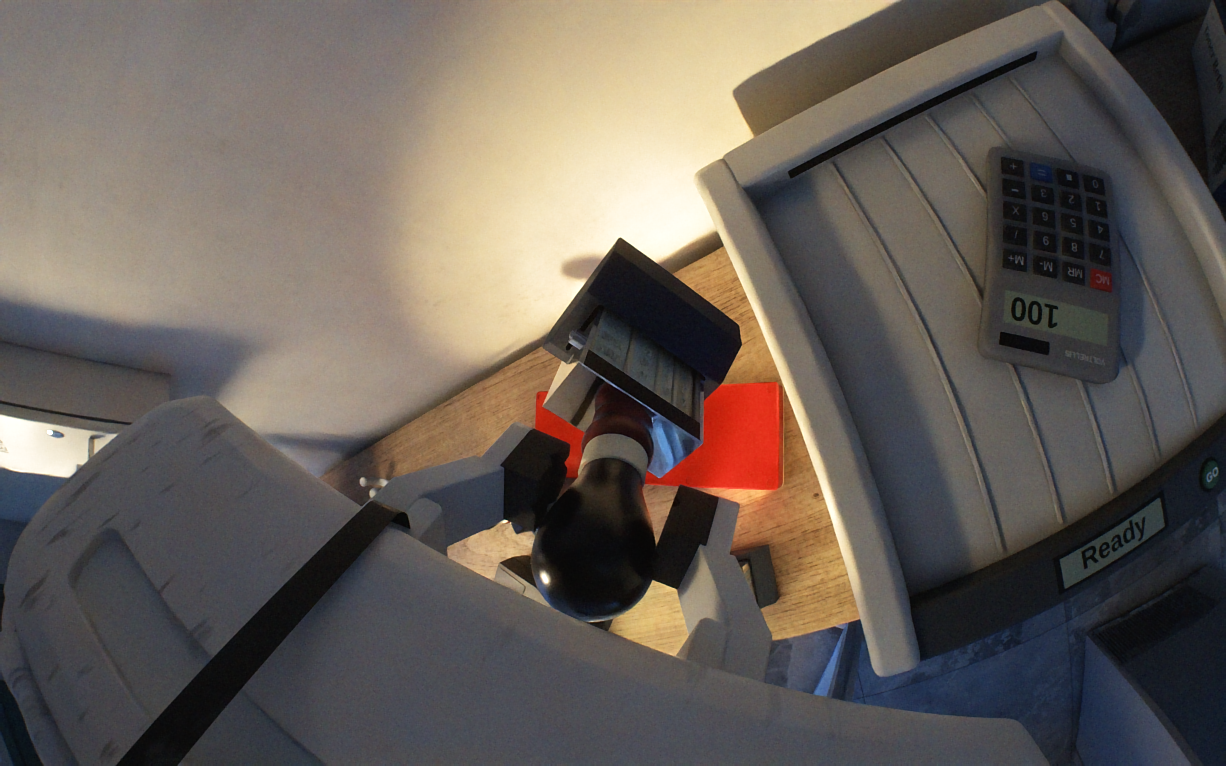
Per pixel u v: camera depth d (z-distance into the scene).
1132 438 0.163
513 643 0.057
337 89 0.227
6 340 0.207
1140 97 0.142
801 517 0.431
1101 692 0.462
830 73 0.320
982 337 0.220
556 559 0.092
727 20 0.260
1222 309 0.117
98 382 0.321
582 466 0.124
